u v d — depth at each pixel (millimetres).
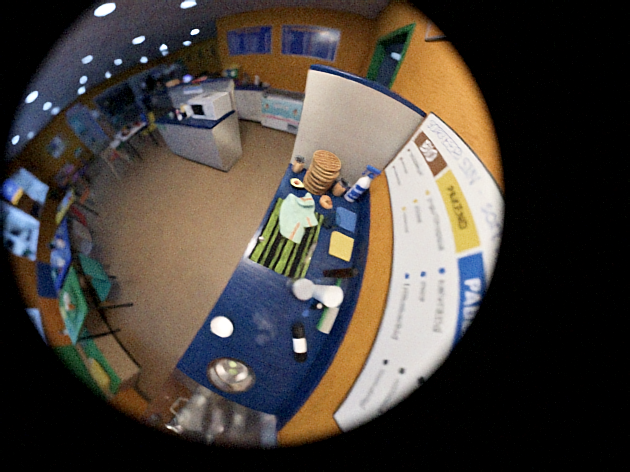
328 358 268
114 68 1892
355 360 182
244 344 392
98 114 2961
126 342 723
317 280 536
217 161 1921
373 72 865
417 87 245
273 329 429
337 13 669
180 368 290
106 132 3697
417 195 281
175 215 1781
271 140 2599
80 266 1158
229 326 435
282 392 223
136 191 2089
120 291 1125
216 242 1561
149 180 2214
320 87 456
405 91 347
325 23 909
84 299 488
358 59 1158
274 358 344
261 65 2092
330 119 560
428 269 152
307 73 1864
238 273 583
